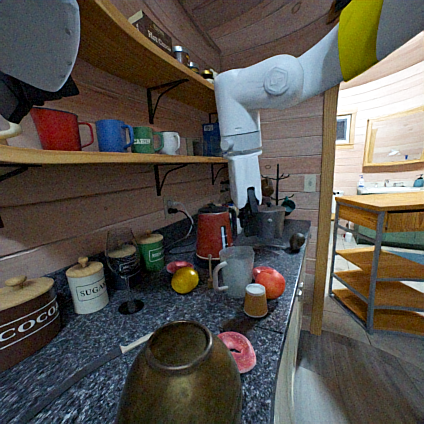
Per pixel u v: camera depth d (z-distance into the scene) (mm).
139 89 889
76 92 293
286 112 1419
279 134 1467
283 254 925
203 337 300
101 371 421
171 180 1113
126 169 857
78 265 615
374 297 1570
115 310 601
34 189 582
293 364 1206
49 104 608
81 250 709
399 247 3178
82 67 684
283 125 1444
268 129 1491
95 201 746
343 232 3852
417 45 2713
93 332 519
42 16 214
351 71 346
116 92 794
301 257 888
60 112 493
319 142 1373
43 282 508
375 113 3318
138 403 251
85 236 720
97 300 596
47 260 619
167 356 269
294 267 805
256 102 351
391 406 1284
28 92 266
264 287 596
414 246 3115
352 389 1299
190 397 244
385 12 314
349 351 1497
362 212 1633
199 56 1285
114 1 798
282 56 312
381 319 1699
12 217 550
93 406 375
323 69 381
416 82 3158
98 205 757
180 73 786
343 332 1647
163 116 1033
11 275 560
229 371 282
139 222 933
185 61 891
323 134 1340
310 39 1287
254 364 405
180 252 997
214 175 1551
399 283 1834
